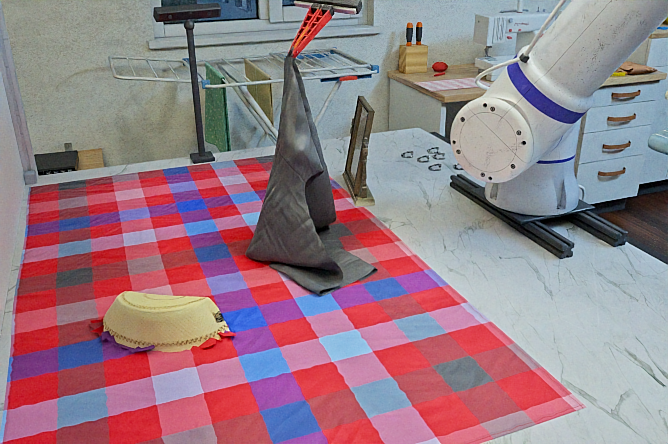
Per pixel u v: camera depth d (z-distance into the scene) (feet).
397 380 2.902
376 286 3.670
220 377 2.934
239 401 2.782
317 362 3.029
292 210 3.703
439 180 5.214
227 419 2.680
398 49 9.939
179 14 5.136
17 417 2.698
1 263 3.616
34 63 8.187
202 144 5.670
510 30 9.173
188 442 2.560
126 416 2.700
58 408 2.748
